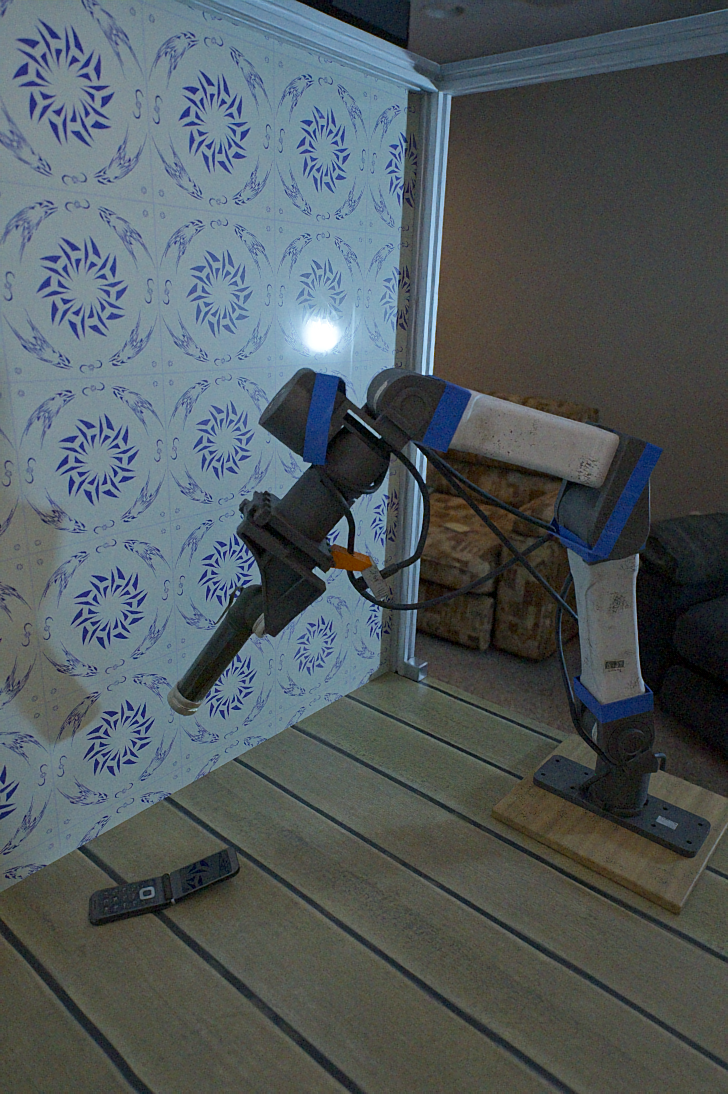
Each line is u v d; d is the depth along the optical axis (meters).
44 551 0.724
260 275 0.848
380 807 0.921
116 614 0.804
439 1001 0.676
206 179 0.766
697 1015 0.676
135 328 0.743
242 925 0.746
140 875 0.803
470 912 0.772
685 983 0.706
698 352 3.315
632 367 3.502
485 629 2.984
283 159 0.836
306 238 0.888
